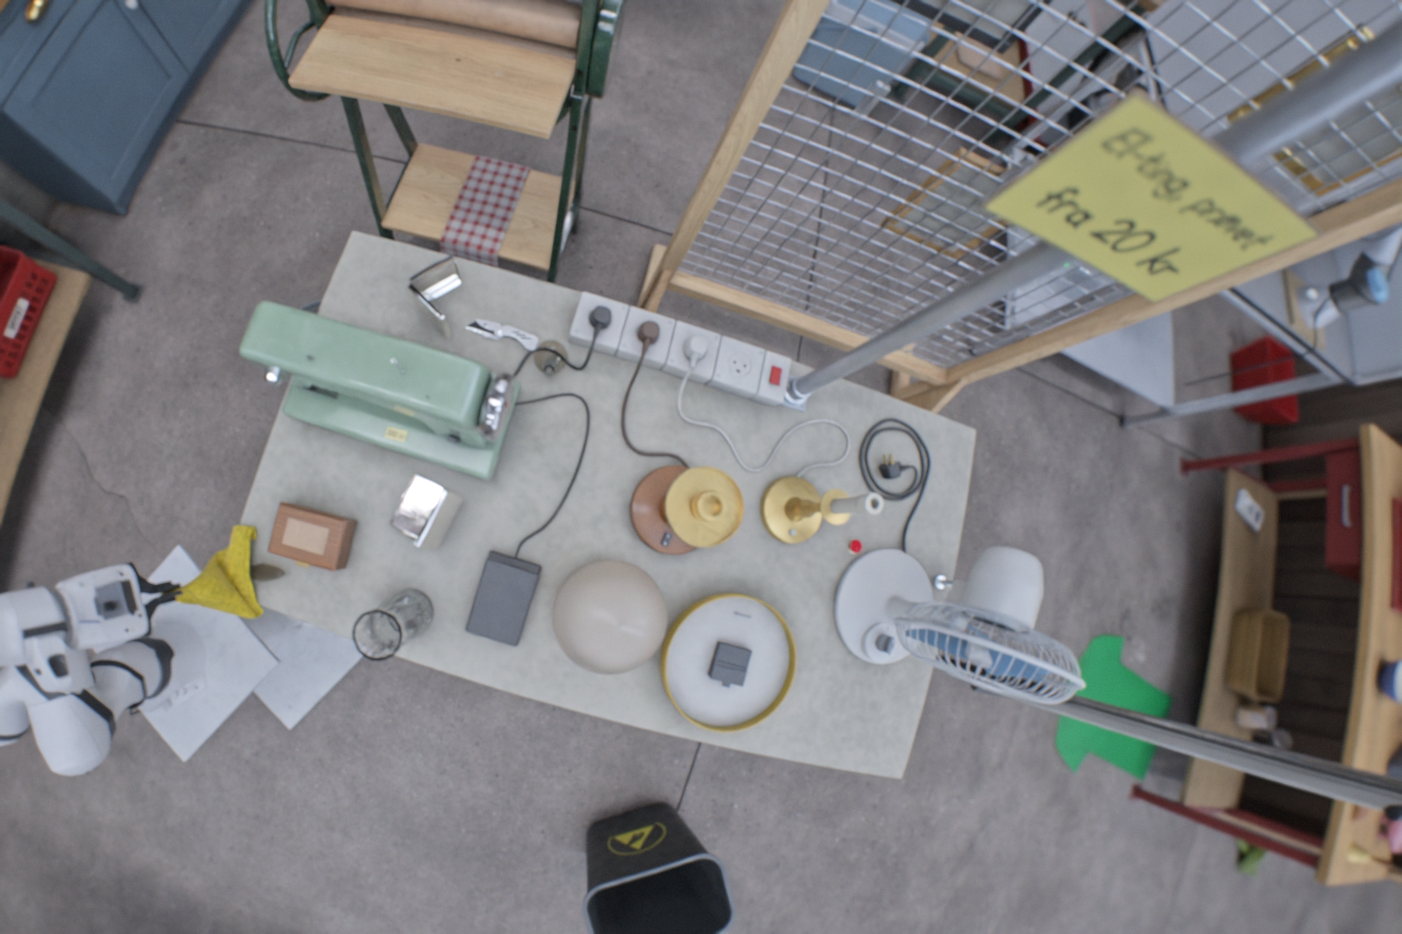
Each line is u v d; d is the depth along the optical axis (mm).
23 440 1443
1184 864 1446
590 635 714
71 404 1664
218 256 1766
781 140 1905
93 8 1280
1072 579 1655
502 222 1487
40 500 1604
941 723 1564
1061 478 1718
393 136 1858
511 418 903
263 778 1488
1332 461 1116
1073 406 1769
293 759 1503
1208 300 1901
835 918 1445
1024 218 356
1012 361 1198
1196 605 1645
